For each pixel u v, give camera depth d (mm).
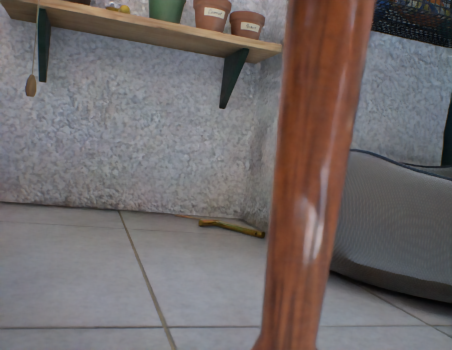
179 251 787
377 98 1098
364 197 657
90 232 855
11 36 1061
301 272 244
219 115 1227
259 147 1197
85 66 1115
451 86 1159
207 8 1029
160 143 1187
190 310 508
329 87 234
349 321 534
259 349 257
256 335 460
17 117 1080
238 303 551
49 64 1091
